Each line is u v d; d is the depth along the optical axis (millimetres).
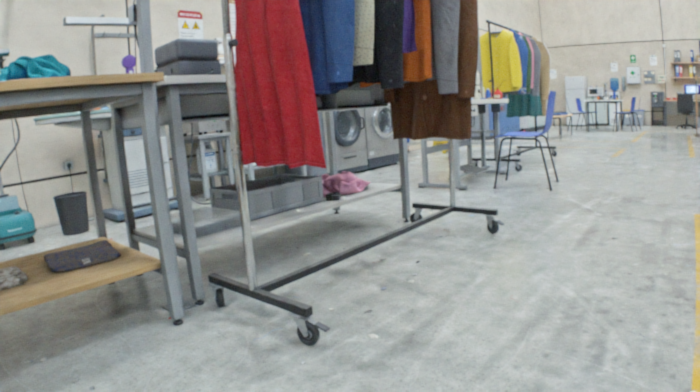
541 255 2010
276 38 1456
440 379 1141
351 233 2688
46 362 1289
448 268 1970
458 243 2320
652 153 5314
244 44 1585
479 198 3390
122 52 3891
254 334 1484
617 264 1778
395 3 1639
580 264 1838
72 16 3492
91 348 1397
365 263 2133
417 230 2638
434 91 2275
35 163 3379
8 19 3075
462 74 2122
